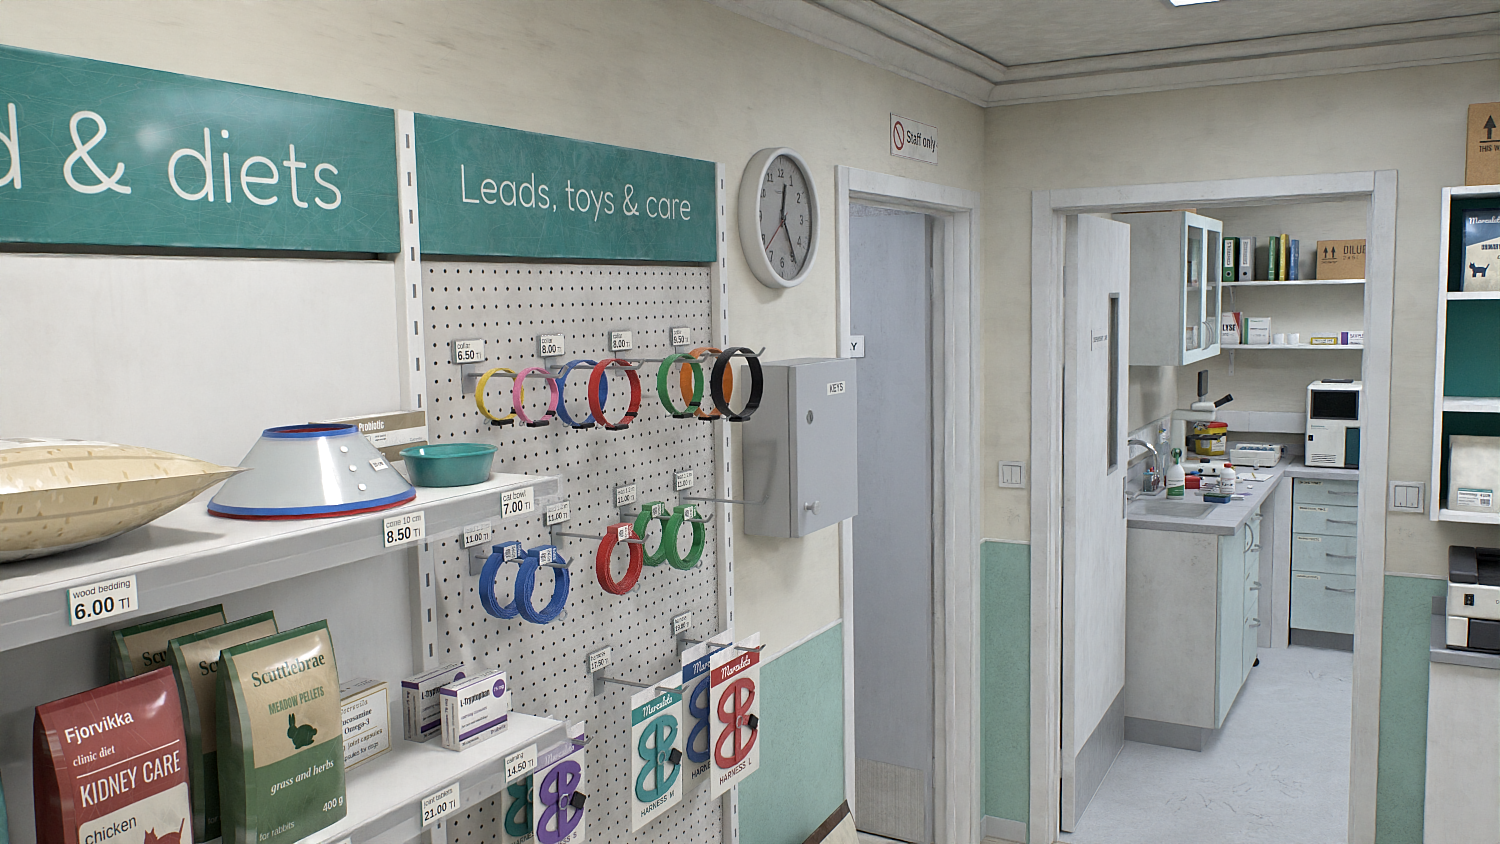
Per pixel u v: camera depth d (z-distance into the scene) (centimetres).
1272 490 605.9
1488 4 300.1
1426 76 326.3
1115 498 454.8
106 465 107.3
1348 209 634.6
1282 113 344.2
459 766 144.0
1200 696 476.3
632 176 211.0
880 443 394.7
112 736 107.4
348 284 159.1
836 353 297.6
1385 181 332.2
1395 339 335.8
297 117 149.4
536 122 197.2
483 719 151.9
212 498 136.0
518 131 184.8
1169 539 476.3
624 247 209.6
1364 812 350.0
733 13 249.9
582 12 206.7
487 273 182.0
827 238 291.2
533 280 191.3
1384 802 347.9
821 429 262.0
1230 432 673.4
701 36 239.6
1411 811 344.7
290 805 123.5
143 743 109.6
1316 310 646.5
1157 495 537.4
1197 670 475.9
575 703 204.2
